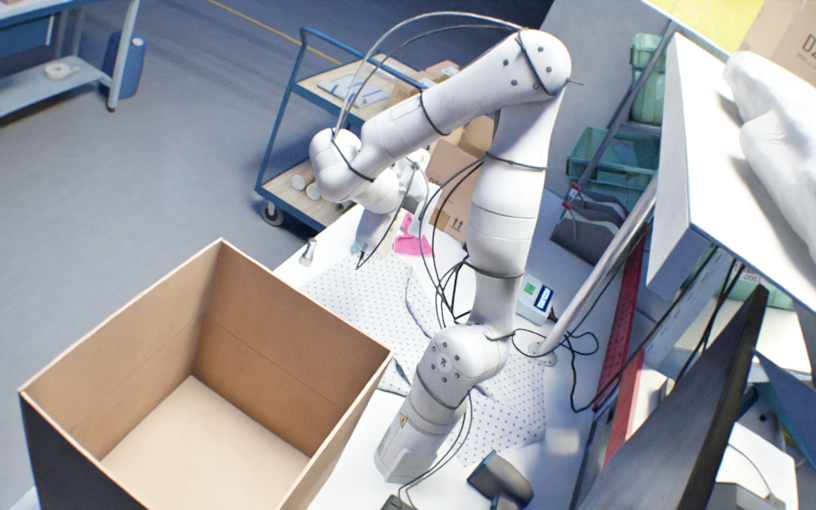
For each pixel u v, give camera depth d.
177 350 0.934
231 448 0.973
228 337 0.966
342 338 0.882
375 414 1.176
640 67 2.360
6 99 2.480
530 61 0.740
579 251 1.995
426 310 1.449
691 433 0.441
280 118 2.647
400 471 1.048
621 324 1.655
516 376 1.426
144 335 0.797
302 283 1.365
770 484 1.163
